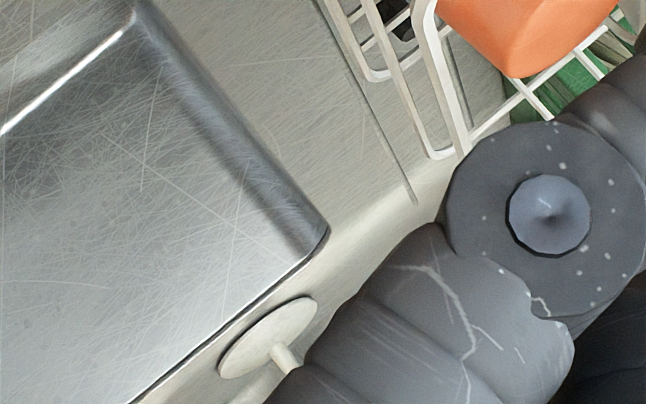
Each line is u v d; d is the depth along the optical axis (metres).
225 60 0.529
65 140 0.834
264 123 0.598
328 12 0.554
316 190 0.702
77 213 0.820
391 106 0.679
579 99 0.100
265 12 0.520
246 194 0.803
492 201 0.095
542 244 0.094
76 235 0.817
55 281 0.812
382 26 0.431
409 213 0.835
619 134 0.098
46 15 0.428
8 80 0.809
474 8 0.360
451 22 0.373
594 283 0.093
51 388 0.796
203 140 0.817
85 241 0.815
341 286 0.861
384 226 0.822
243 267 0.793
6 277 0.819
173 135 0.822
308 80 0.592
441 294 0.093
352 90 0.632
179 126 0.822
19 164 0.836
